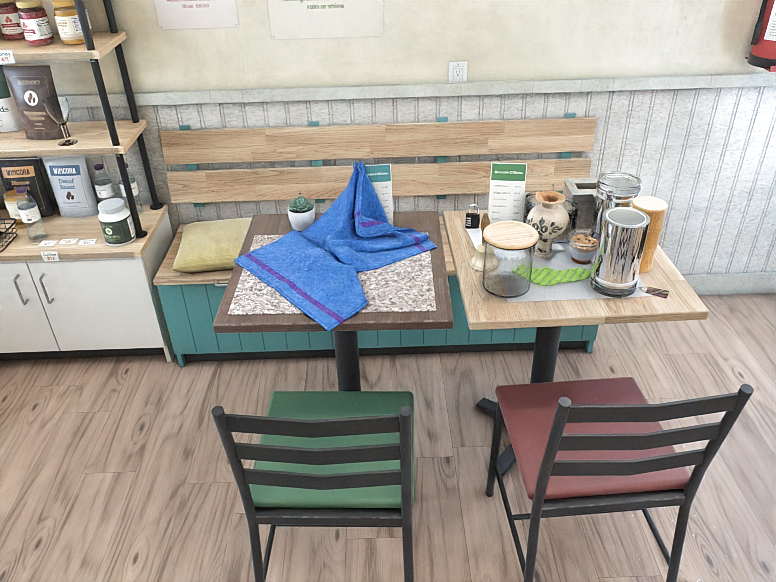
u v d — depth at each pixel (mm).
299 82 2455
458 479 2181
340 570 1916
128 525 2061
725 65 2460
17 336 2599
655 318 1675
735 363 2630
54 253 2384
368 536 2008
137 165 2619
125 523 2068
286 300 1748
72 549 1995
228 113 2513
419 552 1959
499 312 1685
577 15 2349
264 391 2558
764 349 2698
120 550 1988
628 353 2697
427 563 1928
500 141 2575
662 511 2058
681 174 2701
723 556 1924
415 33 2369
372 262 1887
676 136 2609
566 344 2717
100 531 2046
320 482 1449
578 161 2618
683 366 2623
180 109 2500
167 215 2728
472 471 2207
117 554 1977
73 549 1995
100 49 2119
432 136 2560
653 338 2775
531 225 1837
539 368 2116
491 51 2410
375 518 1561
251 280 1834
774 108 2556
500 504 2094
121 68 2370
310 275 1827
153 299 2534
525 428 1742
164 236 2681
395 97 2473
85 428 2415
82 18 2055
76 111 2494
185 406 2499
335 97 2467
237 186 2633
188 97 2453
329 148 2572
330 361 2699
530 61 2434
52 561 1962
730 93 2519
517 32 2376
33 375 2670
